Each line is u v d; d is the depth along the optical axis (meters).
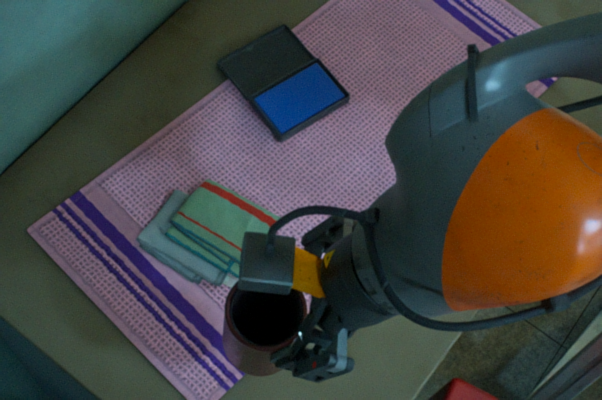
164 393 0.955
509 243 0.528
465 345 1.786
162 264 1.018
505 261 0.536
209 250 1.016
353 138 1.108
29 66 0.990
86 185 1.058
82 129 1.096
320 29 1.181
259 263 0.692
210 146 1.091
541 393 1.391
